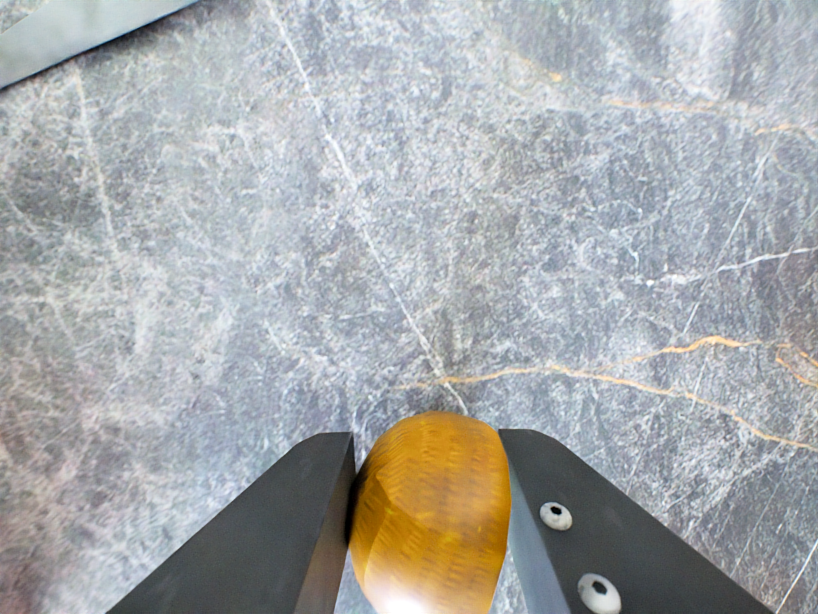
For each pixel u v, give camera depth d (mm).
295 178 117
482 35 119
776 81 129
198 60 113
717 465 136
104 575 120
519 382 128
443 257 123
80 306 115
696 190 129
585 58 123
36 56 106
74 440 117
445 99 120
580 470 81
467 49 119
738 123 128
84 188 112
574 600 53
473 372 126
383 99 118
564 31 121
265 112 115
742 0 126
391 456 89
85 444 117
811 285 135
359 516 85
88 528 119
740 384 135
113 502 119
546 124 123
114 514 119
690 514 137
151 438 119
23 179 111
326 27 115
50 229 112
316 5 115
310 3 114
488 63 120
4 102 109
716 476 137
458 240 123
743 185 130
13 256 112
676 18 124
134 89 112
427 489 79
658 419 133
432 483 79
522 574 77
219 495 122
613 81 124
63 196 112
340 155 118
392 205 120
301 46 115
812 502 141
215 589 57
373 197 120
